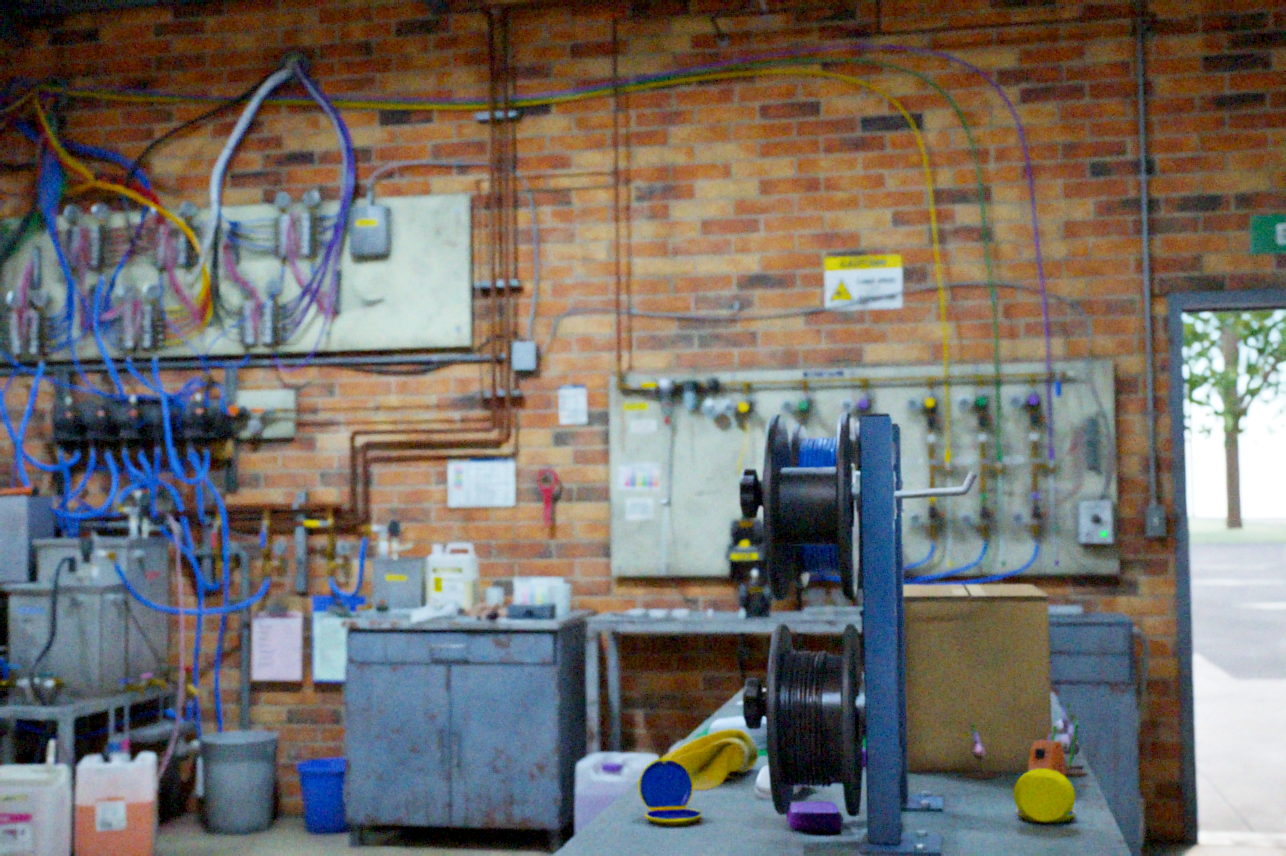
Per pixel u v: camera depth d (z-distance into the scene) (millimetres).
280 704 6451
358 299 6420
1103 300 5865
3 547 6349
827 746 1871
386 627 5796
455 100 6368
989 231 5963
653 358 6204
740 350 6135
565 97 6330
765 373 6065
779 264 6120
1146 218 5827
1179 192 5829
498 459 6306
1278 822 6045
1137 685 5774
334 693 6406
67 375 6708
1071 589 5838
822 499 1914
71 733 5683
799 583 2187
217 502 6552
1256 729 8443
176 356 6622
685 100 6229
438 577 6026
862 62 6093
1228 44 5819
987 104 5988
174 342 6549
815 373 6025
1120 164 5877
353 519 6426
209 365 6561
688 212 6204
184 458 6526
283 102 6540
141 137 6706
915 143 6036
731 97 6192
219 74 6646
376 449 6421
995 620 2434
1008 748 2421
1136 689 5774
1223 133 5808
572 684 5866
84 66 6777
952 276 5983
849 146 6087
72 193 6674
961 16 6024
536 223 6329
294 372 6510
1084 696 5355
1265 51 5792
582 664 6027
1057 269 5905
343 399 6461
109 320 6615
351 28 6534
